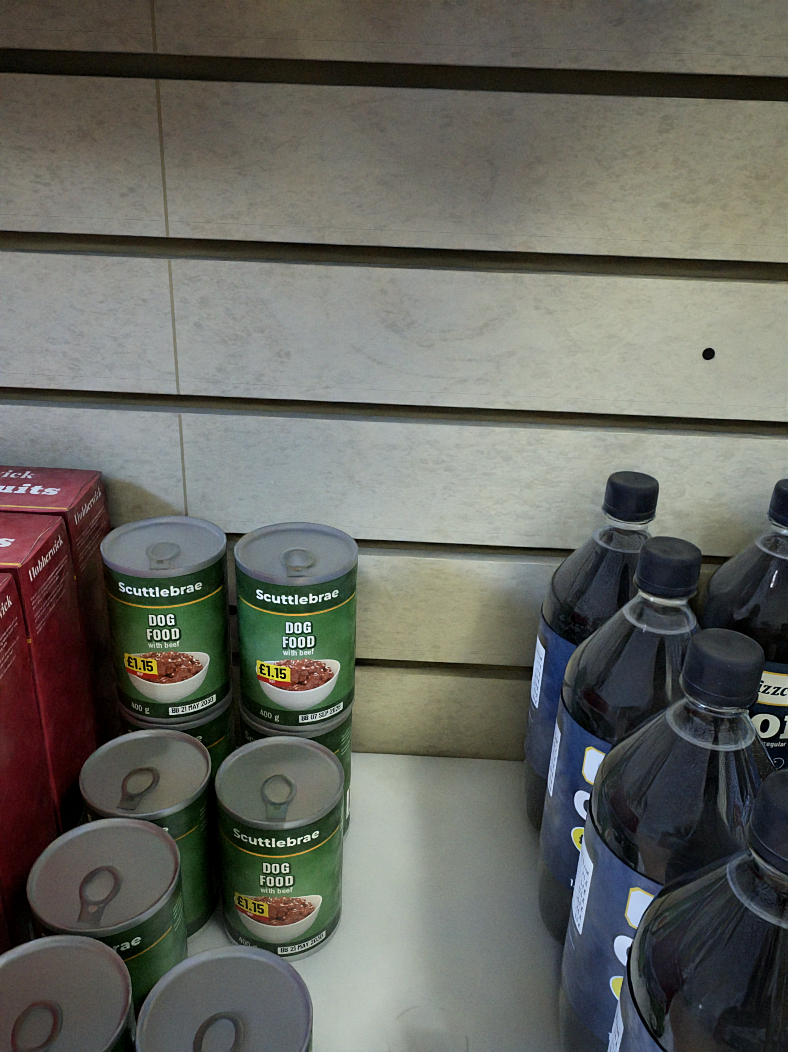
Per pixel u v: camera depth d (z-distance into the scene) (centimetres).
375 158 53.3
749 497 61.5
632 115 51.8
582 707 48.6
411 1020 51.2
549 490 61.9
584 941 44.1
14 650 48.5
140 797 51.3
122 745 55.5
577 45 50.4
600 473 61.2
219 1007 39.9
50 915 44.0
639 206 53.8
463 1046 49.9
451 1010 51.9
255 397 59.9
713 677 37.7
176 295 57.2
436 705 69.9
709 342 57.1
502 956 55.2
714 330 56.8
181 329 58.1
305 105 52.2
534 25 50.0
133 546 55.4
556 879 53.9
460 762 71.1
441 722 70.6
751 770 38.7
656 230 54.4
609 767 42.0
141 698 56.1
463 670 69.6
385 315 57.2
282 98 52.1
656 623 47.7
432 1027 50.9
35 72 53.2
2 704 47.2
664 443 60.1
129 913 44.3
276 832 49.8
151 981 45.9
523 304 56.6
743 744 38.8
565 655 56.9
